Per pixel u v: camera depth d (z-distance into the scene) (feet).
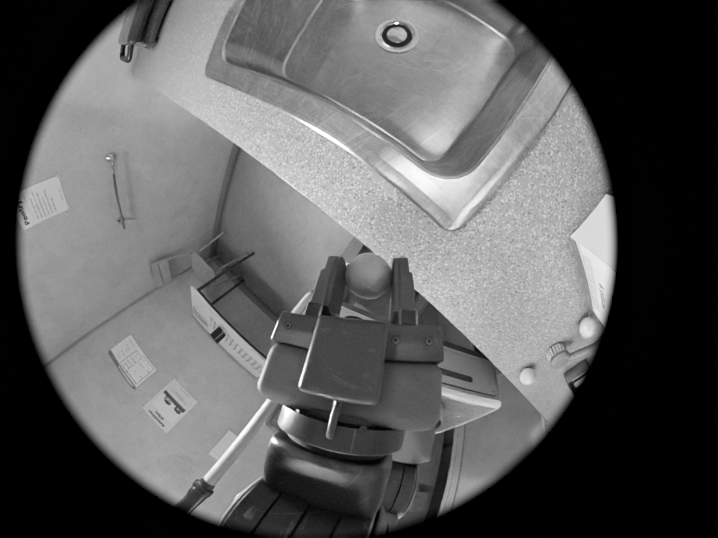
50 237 1.284
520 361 0.625
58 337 1.687
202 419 3.282
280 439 0.191
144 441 1.950
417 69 0.786
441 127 0.890
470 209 0.572
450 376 0.921
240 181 5.076
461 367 0.975
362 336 0.230
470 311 0.718
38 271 1.118
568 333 0.413
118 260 3.117
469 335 0.759
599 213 0.218
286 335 0.327
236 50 0.780
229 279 6.387
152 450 1.895
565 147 0.274
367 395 0.173
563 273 0.408
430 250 0.723
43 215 1.047
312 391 0.191
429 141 0.963
